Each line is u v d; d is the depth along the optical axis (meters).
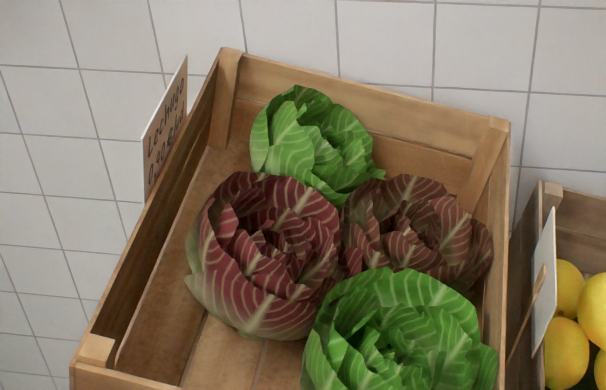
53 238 1.206
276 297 0.670
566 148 0.959
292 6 0.901
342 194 0.803
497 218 0.808
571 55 0.883
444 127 0.895
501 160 0.861
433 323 0.709
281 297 0.690
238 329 0.714
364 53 0.924
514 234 0.969
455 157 0.917
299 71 0.880
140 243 0.710
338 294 0.697
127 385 0.595
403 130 0.906
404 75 0.933
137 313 0.774
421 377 0.668
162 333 0.759
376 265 0.743
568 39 0.872
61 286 1.273
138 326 0.759
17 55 1.006
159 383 0.594
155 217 0.746
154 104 1.018
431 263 0.757
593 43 0.870
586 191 0.993
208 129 0.916
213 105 0.902
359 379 0.639
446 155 0.918
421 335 0.710
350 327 0.711
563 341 0.849
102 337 0.605
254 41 0.937
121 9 0.940
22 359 1.416
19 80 1.030
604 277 0.871
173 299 0.787
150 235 0.745
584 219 0.943
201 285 0.696
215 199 0.756
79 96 1.030
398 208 0.778
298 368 0.759
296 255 0.772
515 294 0.896
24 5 0.958
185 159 0.822
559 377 0.842
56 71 1.011
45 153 1.101
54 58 0.999
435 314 0.699
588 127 0.936
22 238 1.217
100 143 1.074
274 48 0.939
